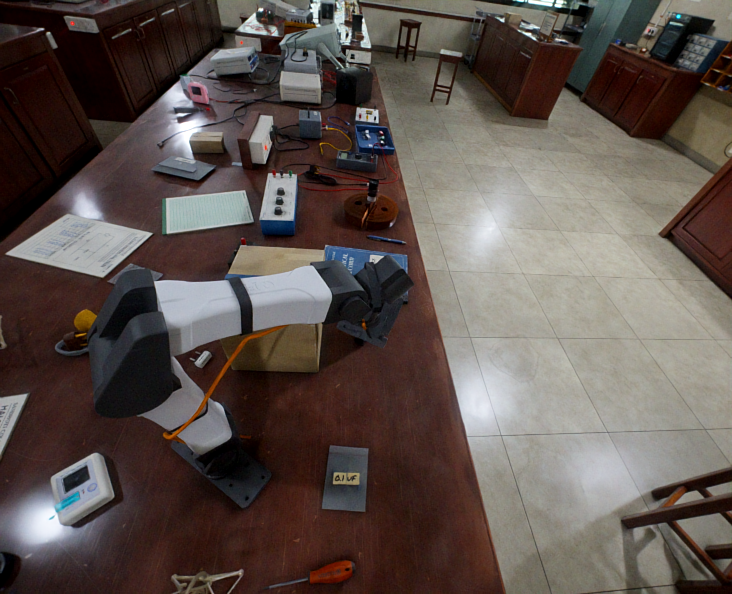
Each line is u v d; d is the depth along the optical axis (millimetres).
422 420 721
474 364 1889
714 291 2614
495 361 1919
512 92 4984
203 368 744
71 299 829
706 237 2728
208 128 1566
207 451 497
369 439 681
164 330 281
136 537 534
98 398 292
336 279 427
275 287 374
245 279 370
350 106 1984
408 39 6257
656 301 2450
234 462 613
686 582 1269
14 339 740
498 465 1527
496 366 1897
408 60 6640
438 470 656
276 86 2075
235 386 725
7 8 2712
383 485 626
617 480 1543
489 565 562
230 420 550
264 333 394
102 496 544
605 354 2050
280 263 718
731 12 4181
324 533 566
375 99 2123
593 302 2363
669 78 4417
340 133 1701
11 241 937
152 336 277
